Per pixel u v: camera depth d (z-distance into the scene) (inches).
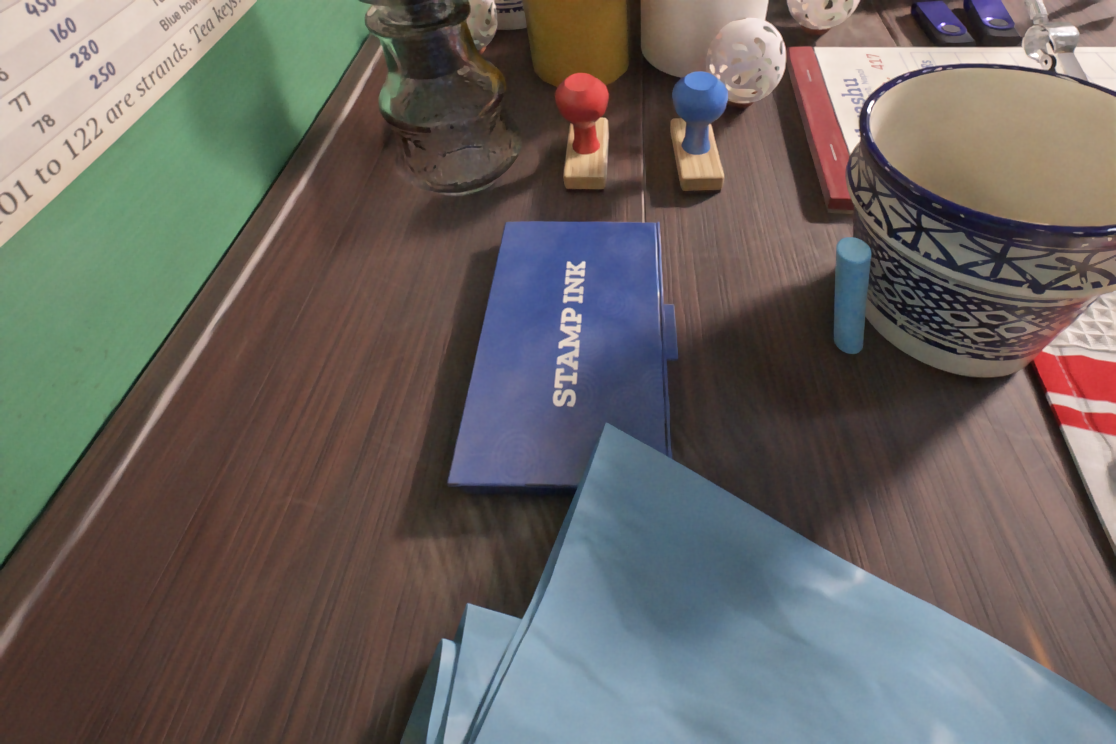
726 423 9.73
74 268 8.08
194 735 7.93
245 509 9.39
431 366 10.63
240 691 8.12
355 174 13.39
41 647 7.47
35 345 7.72
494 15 17.38
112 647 8.32
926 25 17.07
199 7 9.65
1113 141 8.76
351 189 13.22
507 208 13.13
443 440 9.77
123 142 8.65
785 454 9.42
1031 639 8.11
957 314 8.88
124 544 8.28
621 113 15.34
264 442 10.00
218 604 8.69
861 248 8.35
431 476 9.44
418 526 9.02
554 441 9.16
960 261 8.05
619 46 15.69
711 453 9.44
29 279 7.60
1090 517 8.94
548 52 15.47
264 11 11.49
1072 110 9.08
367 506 9.25
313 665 8.18
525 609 8.34
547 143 14.63
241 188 10.86
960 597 8.34
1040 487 9.16
